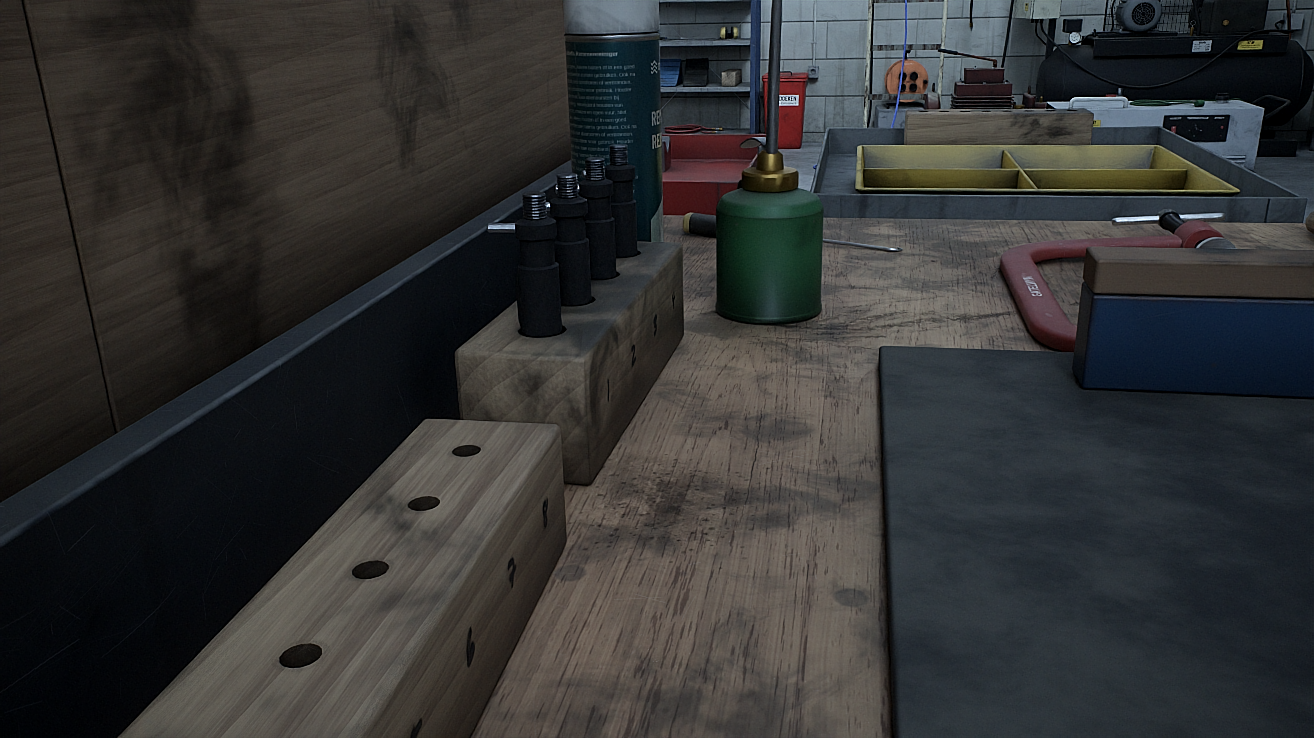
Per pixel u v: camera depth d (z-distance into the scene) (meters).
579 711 0.361
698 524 0.483
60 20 0.344
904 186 1.351
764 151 0.756
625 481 0.527
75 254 0.354
